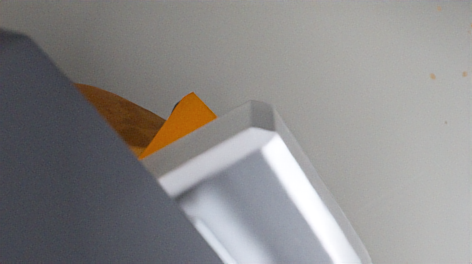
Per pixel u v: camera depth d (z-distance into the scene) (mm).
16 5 125
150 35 133
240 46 140
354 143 154
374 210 160
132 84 134
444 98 161
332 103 150
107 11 130
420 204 164
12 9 125
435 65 158
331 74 149
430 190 164
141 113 104
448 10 157
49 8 127
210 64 139
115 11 130
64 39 128
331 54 148
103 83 132
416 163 161
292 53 145
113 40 131
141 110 105
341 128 152
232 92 141
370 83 153
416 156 161
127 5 131
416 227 165
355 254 50
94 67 131
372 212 159
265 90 144
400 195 161
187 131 68
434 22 156
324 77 148
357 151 155
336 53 148
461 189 168
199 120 71
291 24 143
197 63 138
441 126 162
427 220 166
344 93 151
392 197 161
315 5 145
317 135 150
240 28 140
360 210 158
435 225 167
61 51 129
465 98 163
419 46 156
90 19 129
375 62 152
